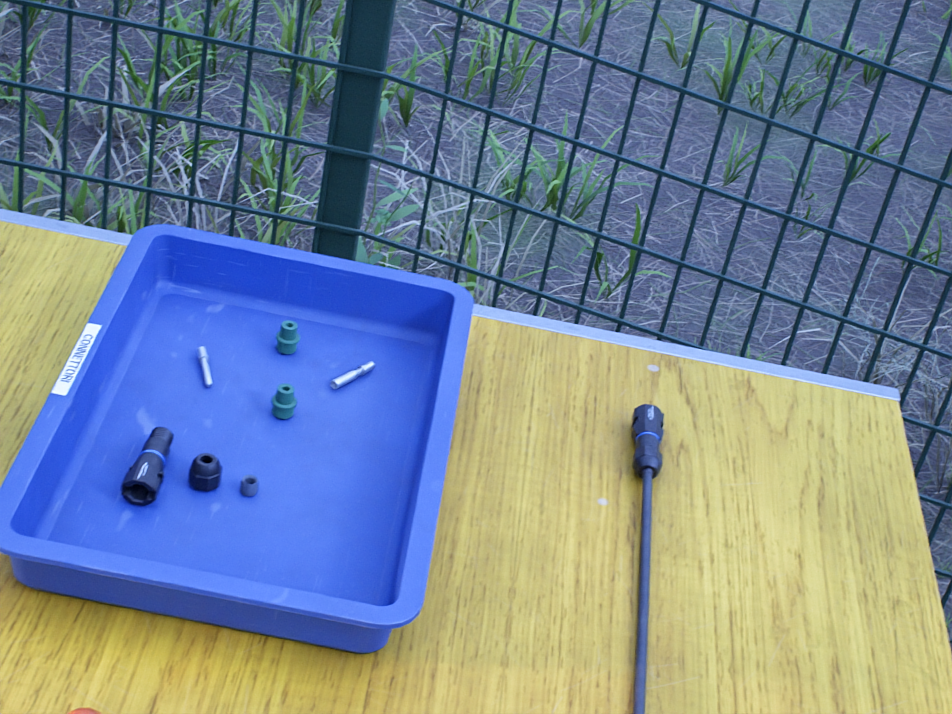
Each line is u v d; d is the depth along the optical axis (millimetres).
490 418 1012
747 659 877
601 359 1086
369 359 1036
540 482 969
